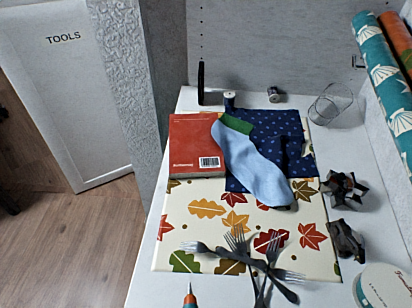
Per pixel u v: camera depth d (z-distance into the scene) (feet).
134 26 2.485
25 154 6.155
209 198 2.170
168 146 2.471
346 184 2.190
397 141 1.560
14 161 6.035
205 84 2.958
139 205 5.521
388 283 1.721
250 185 2.237
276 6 2.384
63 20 3.643
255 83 2.907
